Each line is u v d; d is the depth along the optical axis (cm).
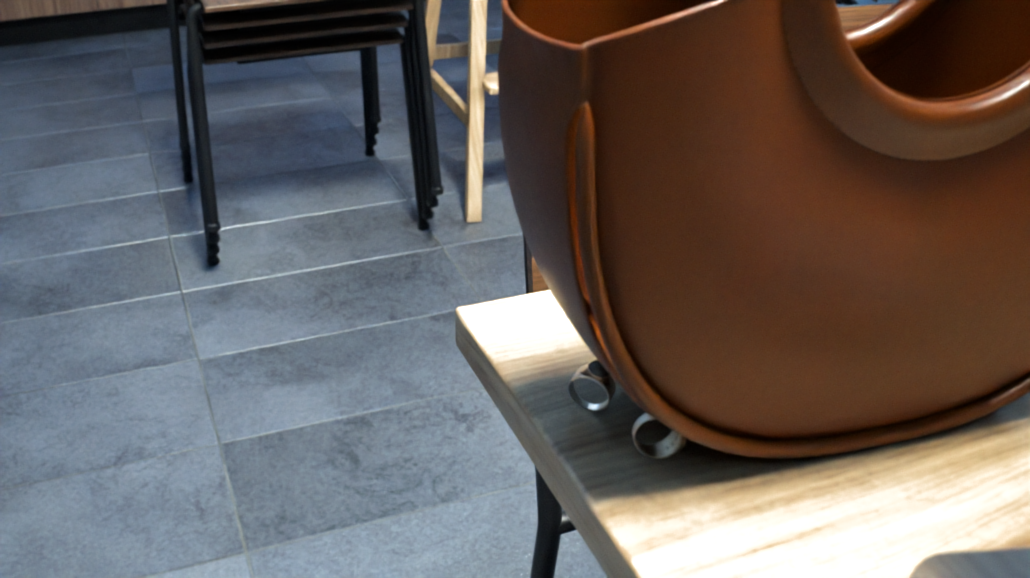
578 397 49.3
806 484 44.3
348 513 154.0
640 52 34.0
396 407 177.3
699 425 42.6
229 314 203.7
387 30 215.5
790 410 43.3
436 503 156.1
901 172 39.3
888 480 44.4
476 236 233.6
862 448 45.8
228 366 187.8
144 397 179.2
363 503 156.0
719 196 37.0
